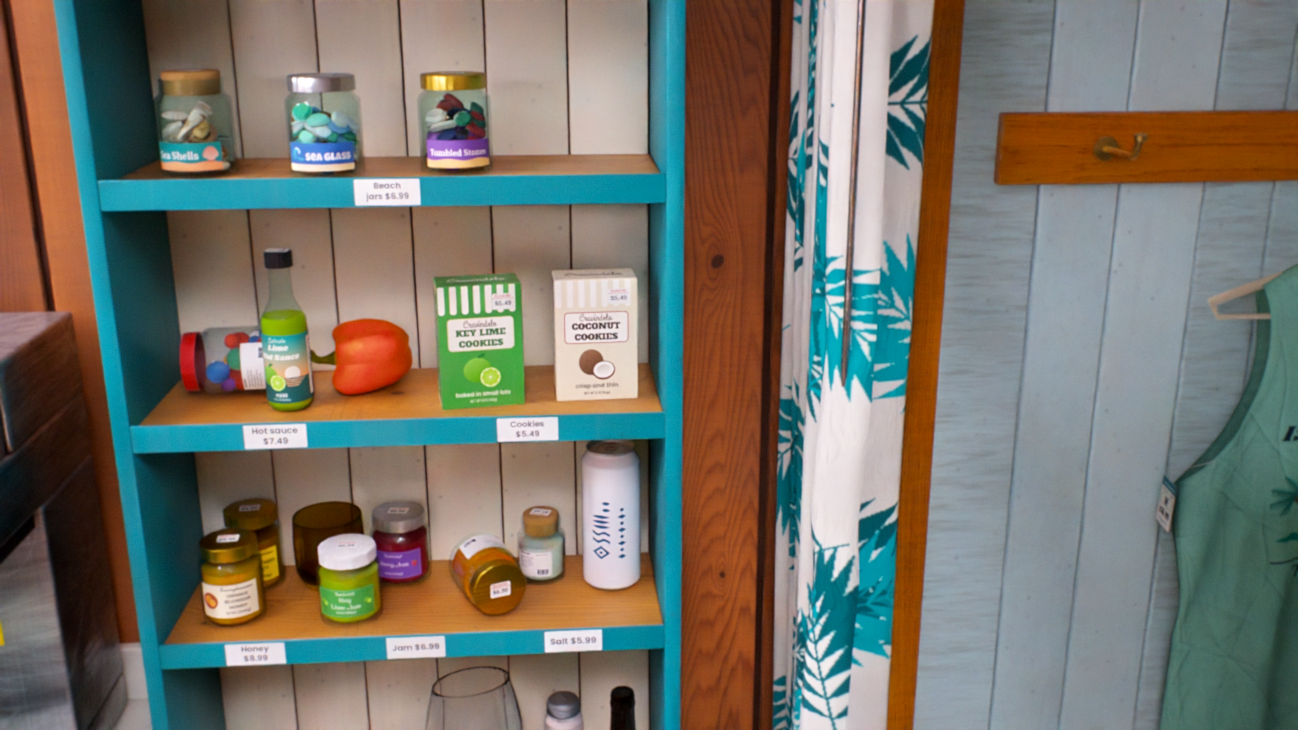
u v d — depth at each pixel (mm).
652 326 1383
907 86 1158
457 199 1169
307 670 1512
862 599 1266
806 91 1292
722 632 1577
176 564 1346
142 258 1258
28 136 1340
